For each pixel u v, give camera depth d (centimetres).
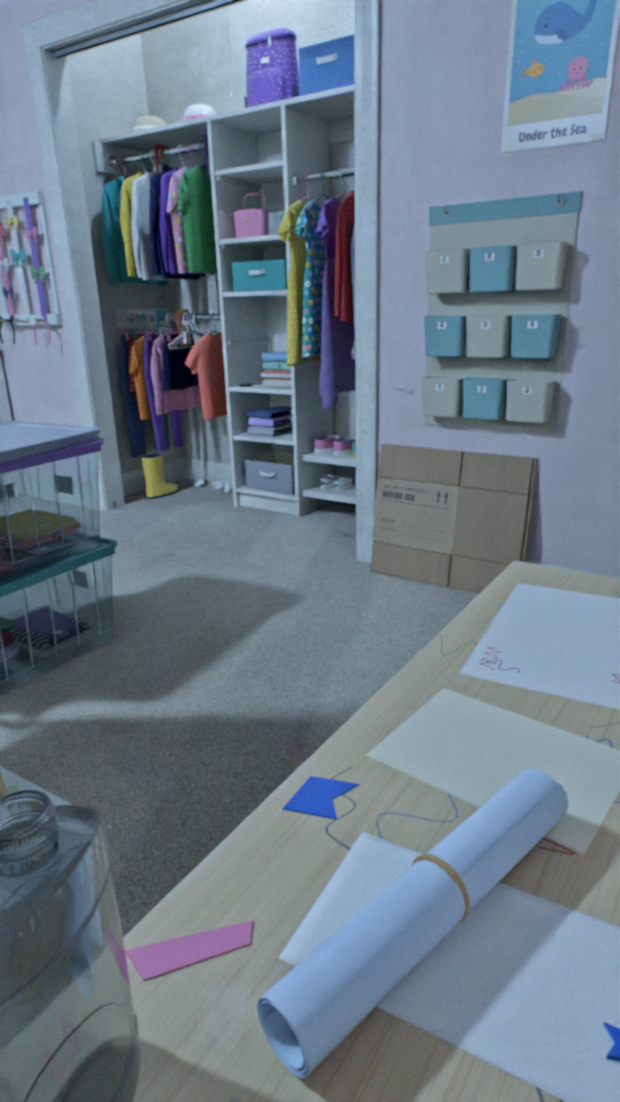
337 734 63.8
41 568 193.6
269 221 340.6
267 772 156.1
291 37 293.2
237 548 301.2
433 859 43.5
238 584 262.1
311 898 46.4
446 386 233.7
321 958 37.5
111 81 341.3
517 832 46.6
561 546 236.7
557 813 49.6
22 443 186.7
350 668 199.6
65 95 305.6
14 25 298.3
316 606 241.2
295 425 327.8
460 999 39.5
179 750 164.6
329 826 52.7
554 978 40.6
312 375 332.4
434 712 66.6
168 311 395.6
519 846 46.4
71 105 308.7
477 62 206.5
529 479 232.6
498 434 236.8
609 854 49.5
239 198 327.1
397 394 252.8
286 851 50.4
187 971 41.6
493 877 44.4
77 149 314.6
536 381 223.7
